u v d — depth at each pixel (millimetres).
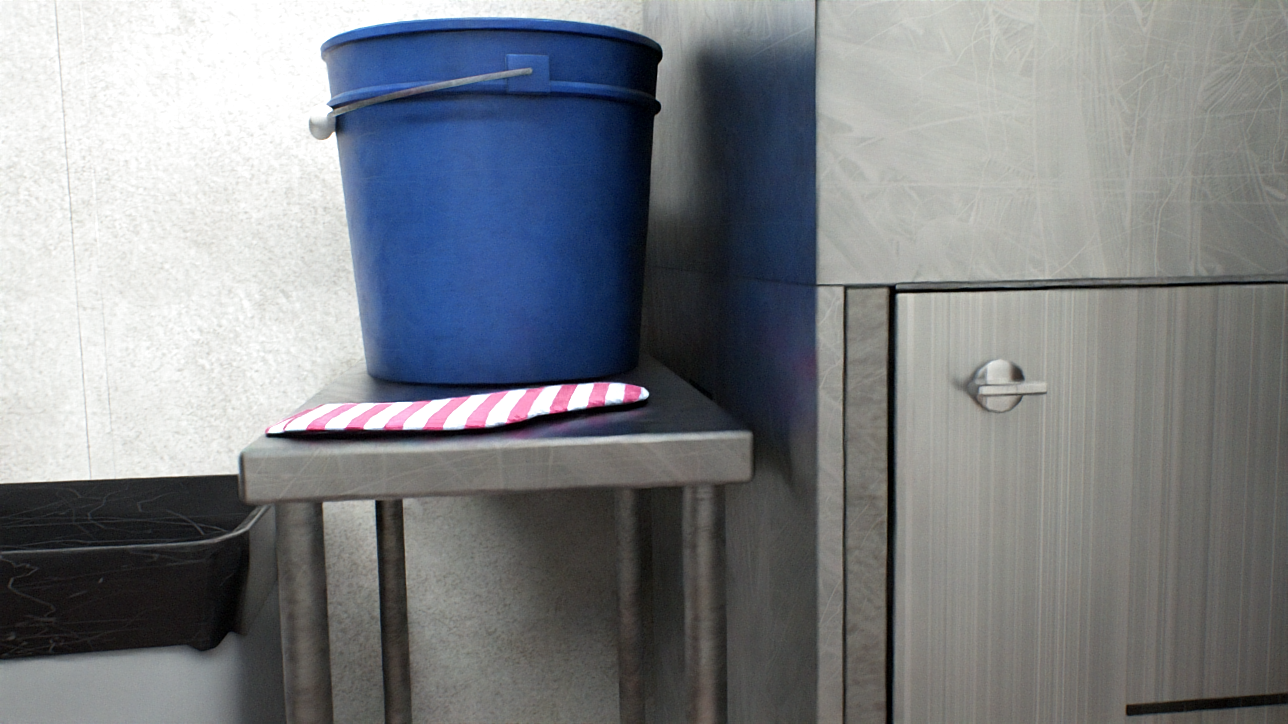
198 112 1063
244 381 1095
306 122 1076
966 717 533
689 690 617
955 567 524
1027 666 534
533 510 1145
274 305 1091
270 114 1071
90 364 1075
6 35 1035
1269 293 529
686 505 606
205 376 1090
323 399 740
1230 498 538
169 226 1071
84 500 1063
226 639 860
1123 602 537
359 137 794
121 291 1072
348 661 1138
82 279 1066
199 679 851
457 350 789
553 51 760
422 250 781
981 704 533
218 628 847
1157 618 540
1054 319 517
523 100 758
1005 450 521
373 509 1124
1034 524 527
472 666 1154
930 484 518
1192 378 529
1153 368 526
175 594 826
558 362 802
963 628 528
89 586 818
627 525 1018
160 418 1089
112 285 1070
